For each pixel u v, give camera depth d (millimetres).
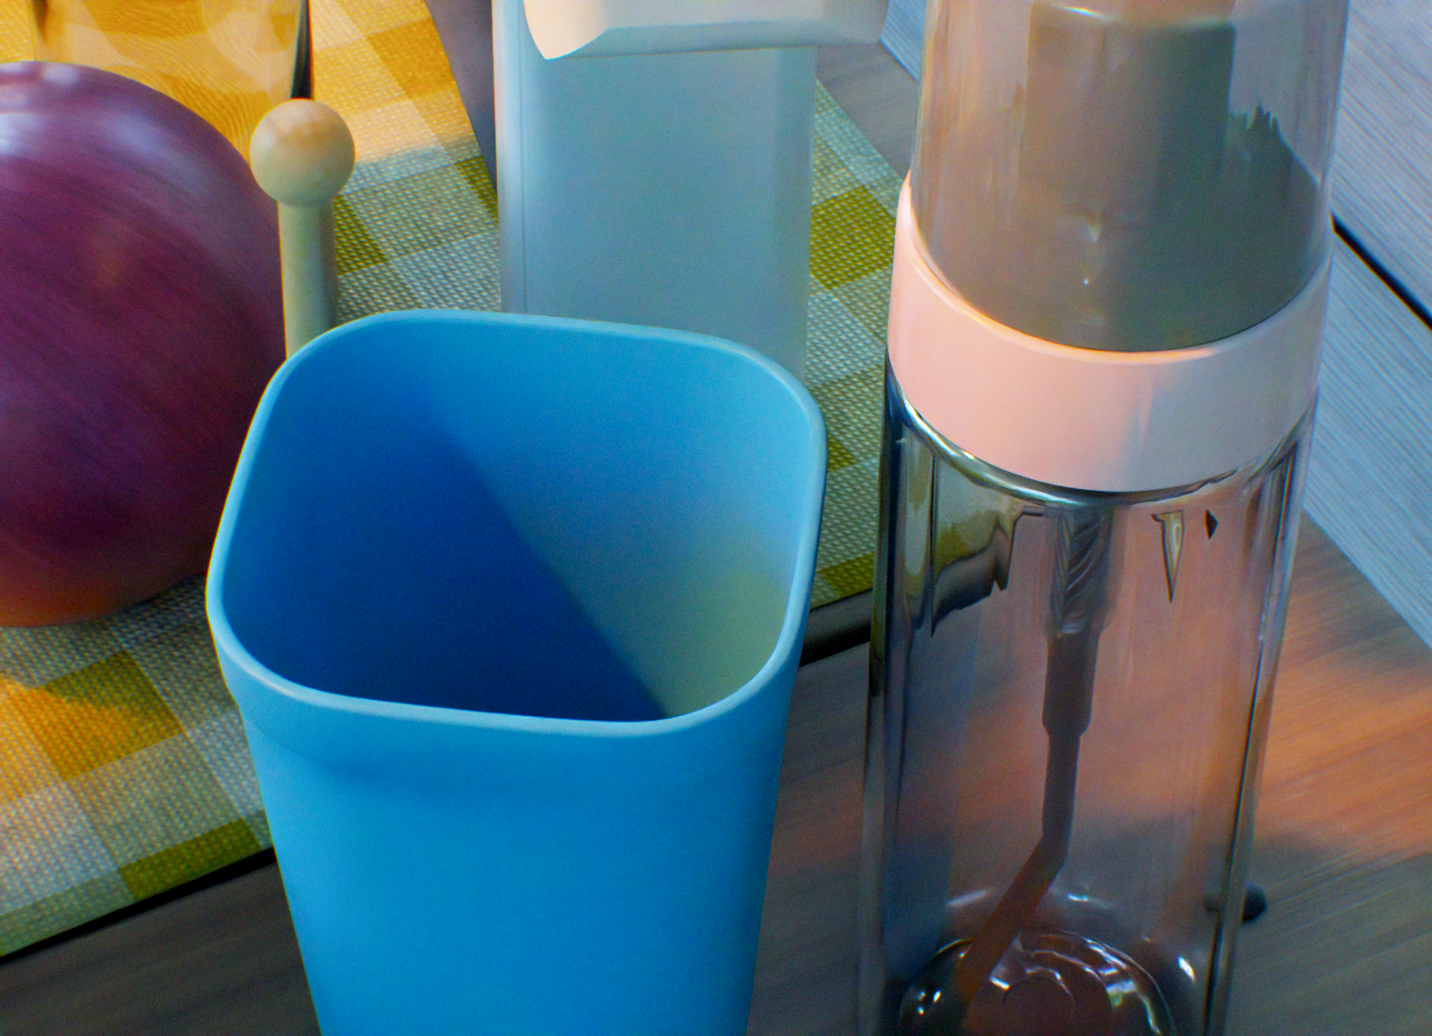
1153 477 436
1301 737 571
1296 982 540
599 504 493
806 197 575
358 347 478
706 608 498
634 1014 472
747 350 475
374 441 487
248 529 459
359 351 479
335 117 488
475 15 673
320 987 485
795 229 576
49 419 532
